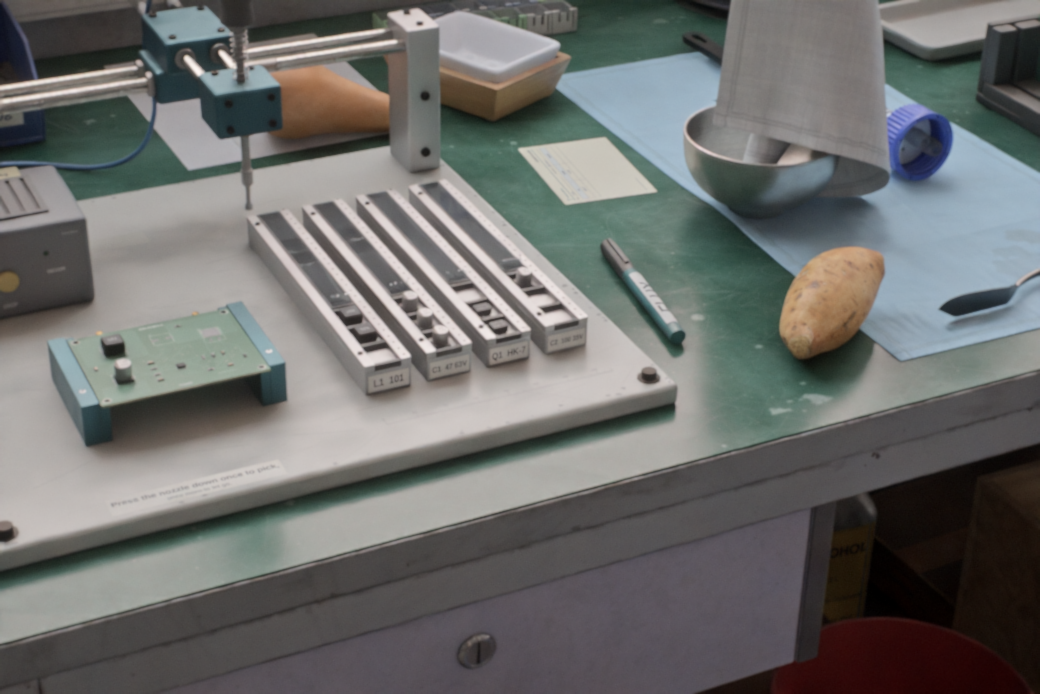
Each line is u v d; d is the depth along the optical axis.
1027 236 1.347
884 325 1.229
